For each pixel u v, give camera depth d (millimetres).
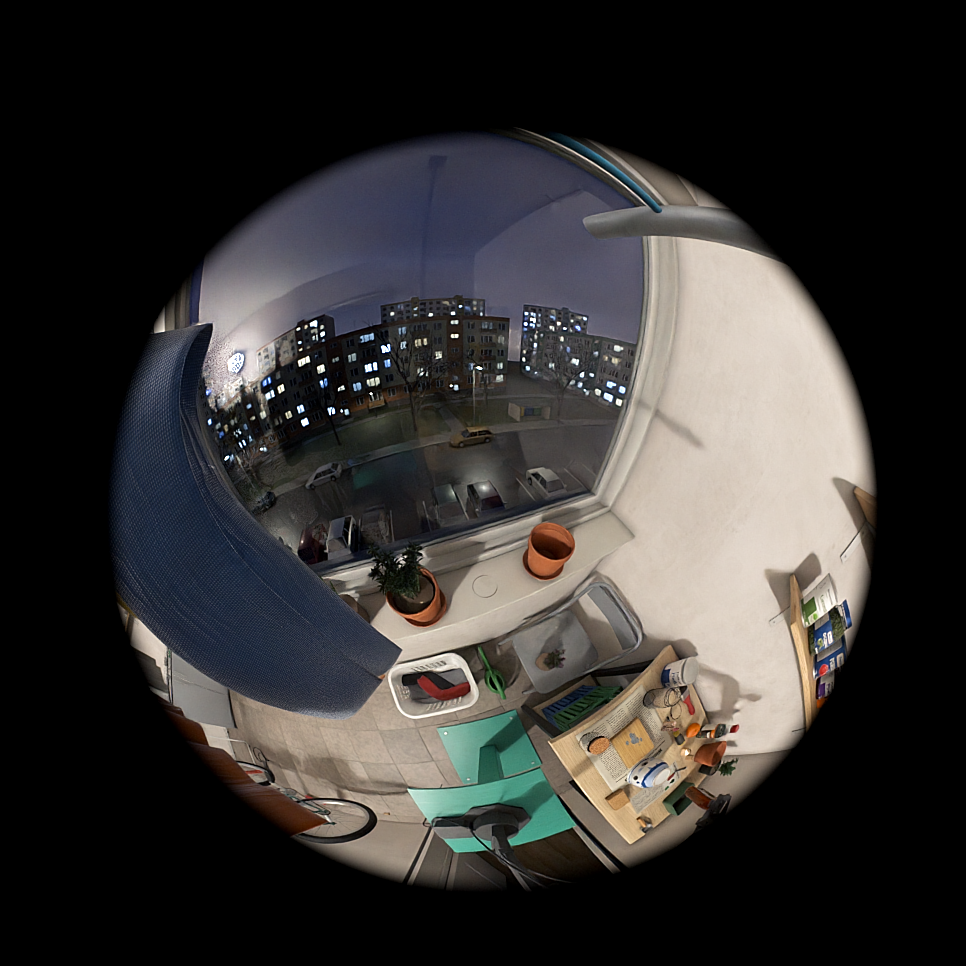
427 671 1029
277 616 54
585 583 1005
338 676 91
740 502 238
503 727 775
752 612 162
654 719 256
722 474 282
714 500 322
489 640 1248
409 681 912
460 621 450
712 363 186
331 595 103
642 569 628
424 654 907
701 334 163
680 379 306
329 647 87
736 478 240
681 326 202
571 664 770
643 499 578
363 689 113
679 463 413
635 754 163
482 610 473
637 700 339
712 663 252
